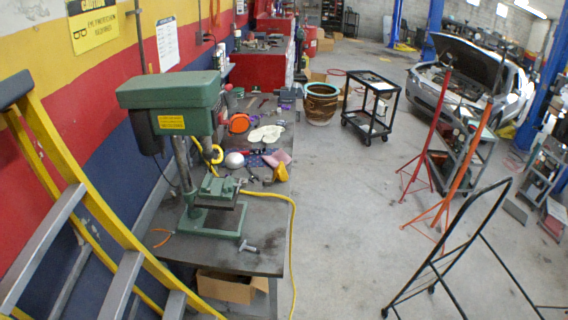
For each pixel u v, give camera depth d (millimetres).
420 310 1632
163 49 1200
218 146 1563
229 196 1041
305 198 2622
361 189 2747
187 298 957
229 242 1121
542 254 1853
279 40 2879
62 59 536
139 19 839
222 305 1491
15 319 343
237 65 2412
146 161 1183
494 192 2716
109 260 775
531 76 8147
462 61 3694
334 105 3547
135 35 917
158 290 1257
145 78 817
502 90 3456
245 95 2372
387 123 3965
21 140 392
